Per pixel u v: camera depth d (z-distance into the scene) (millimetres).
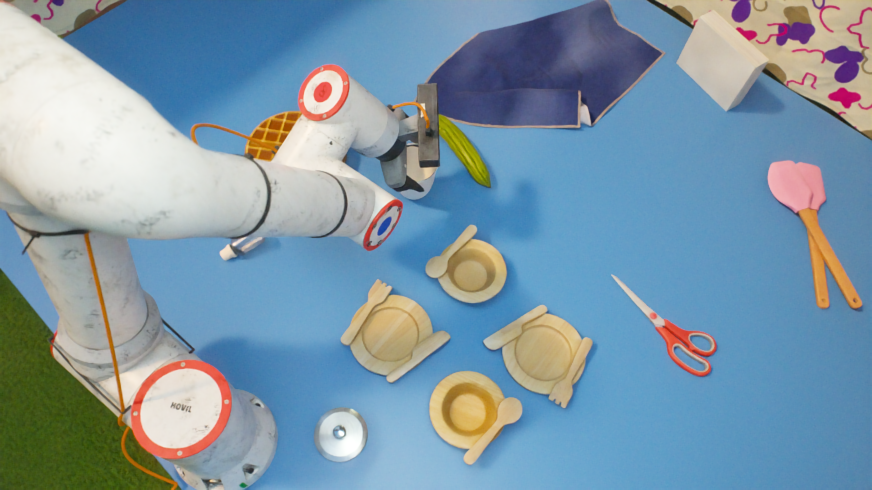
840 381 1015
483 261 1079
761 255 1116
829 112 1356
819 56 1210
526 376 993
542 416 977
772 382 1012
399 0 1378
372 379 996
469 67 1292
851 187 1188
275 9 1355
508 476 935
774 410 991
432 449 950
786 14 1216
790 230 1141
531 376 999
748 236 1133
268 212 589
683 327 1050
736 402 995
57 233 586
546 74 1283
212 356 1005
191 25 1327
